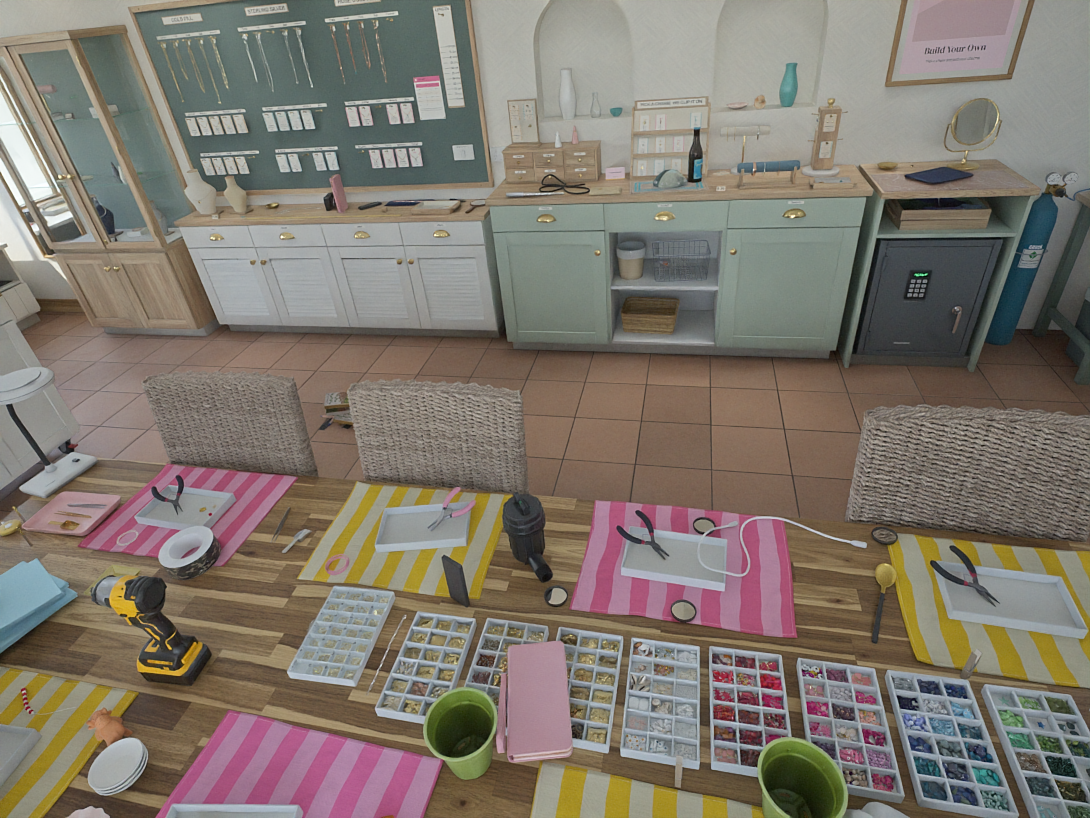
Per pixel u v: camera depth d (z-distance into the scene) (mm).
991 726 1008
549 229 3218
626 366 3468
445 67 3283
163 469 1792
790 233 2968
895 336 3138
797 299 3148
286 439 1718
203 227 3839
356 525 1530
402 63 3324
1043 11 2662
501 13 3112
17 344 2881
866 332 3157
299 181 3842
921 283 2957
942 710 1020
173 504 1633
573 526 1462
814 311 3163
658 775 992
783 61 3084
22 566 1456
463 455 1604
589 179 3319
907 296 3005
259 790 1028
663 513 1467
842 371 3232
